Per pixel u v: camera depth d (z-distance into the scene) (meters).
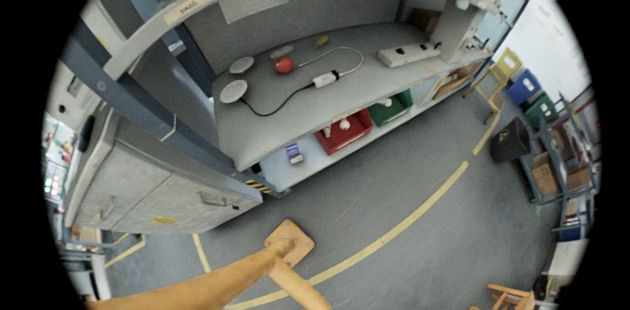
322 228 0.860
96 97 0.144
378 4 0.632
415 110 0.996
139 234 0.765
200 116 0.523
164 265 0.704
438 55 0.631
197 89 0.566
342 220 0.874
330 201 0.918
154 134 0.173
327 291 0.711
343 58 0.588
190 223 0.540
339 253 0.801
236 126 0.477
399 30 0.724
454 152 1.001
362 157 1.015
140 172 0.195
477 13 0.295
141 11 0.181
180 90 0.408
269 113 0.489
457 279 0.640
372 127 0.949
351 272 0.752
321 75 0.548
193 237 0.822
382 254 0.782
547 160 0.518
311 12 0.567
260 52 0.639
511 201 0.782
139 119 0.135
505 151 0.793
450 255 0.722
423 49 0.583
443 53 0.595
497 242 0.677
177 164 0.295
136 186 0.206
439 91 0.938
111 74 0.063
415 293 0.655
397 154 1.014
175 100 0.363
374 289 0.699
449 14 0.417
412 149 1.024
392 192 0.921
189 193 0.365
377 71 0.554
